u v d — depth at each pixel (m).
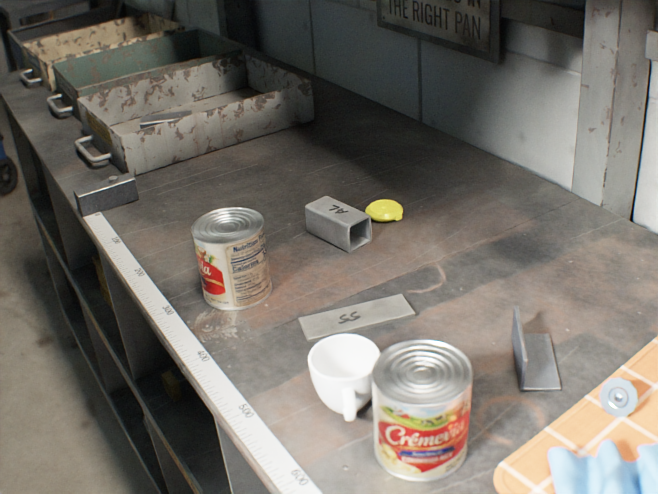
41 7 2.744
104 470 1.753
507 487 0.569
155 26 1.894
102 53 1.590
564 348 0.719
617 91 0.894
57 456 1.799
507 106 1.208
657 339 0.712
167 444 1.144
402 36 1.394
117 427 1.889
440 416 0.550
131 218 1.028
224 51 1.578
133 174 1.147
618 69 0.878
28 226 2.935
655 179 0.983
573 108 1.079
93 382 2.055
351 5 1.513
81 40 1.838
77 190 1.040
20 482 1.719
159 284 0.874
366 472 0.600
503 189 1.028
